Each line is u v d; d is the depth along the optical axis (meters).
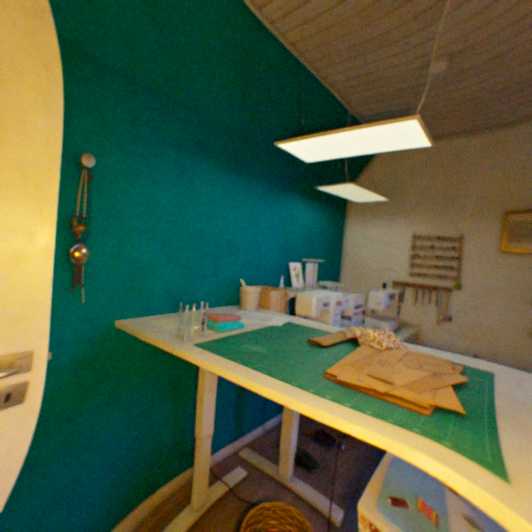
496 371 1.022
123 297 1.352
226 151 1.771
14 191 0.734
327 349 1.112
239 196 1.883
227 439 1.964
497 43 1.609
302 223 2.491
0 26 0.737
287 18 1.441
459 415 0.688
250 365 0.895
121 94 1.272
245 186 1.919
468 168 2.479
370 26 1.456
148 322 1.294
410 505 0.918
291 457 1.737
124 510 1.444
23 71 0.746
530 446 0.645
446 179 2.579
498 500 0.494
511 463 0.578
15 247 0.741
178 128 1.508
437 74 1.777
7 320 0.743
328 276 2.939
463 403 0.749
